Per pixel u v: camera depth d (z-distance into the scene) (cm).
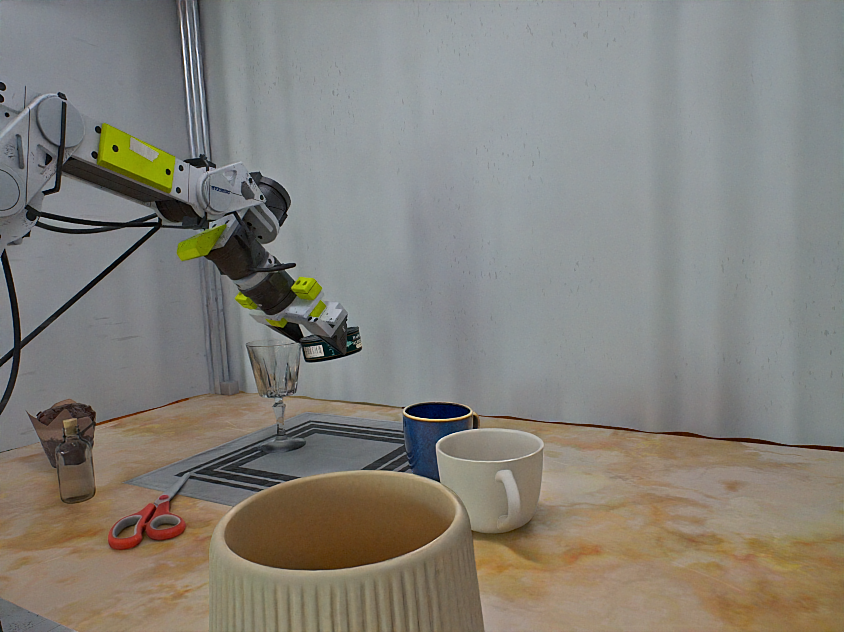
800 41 80.2
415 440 77.6
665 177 90.1
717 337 89.0
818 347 83.9
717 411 90.2
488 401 108.0
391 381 118.0
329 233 121.7
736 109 84.9
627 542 60.9
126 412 122.0
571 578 54.9
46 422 90.2
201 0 131.2
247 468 87.5
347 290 121.1
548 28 95.8
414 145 110.7
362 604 28.0
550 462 84.0
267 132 125.5
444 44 105.7
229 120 129.9
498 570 56.9
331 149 119.2
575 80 95.2
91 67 115.2
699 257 89.4
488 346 106.9
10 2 102.4
